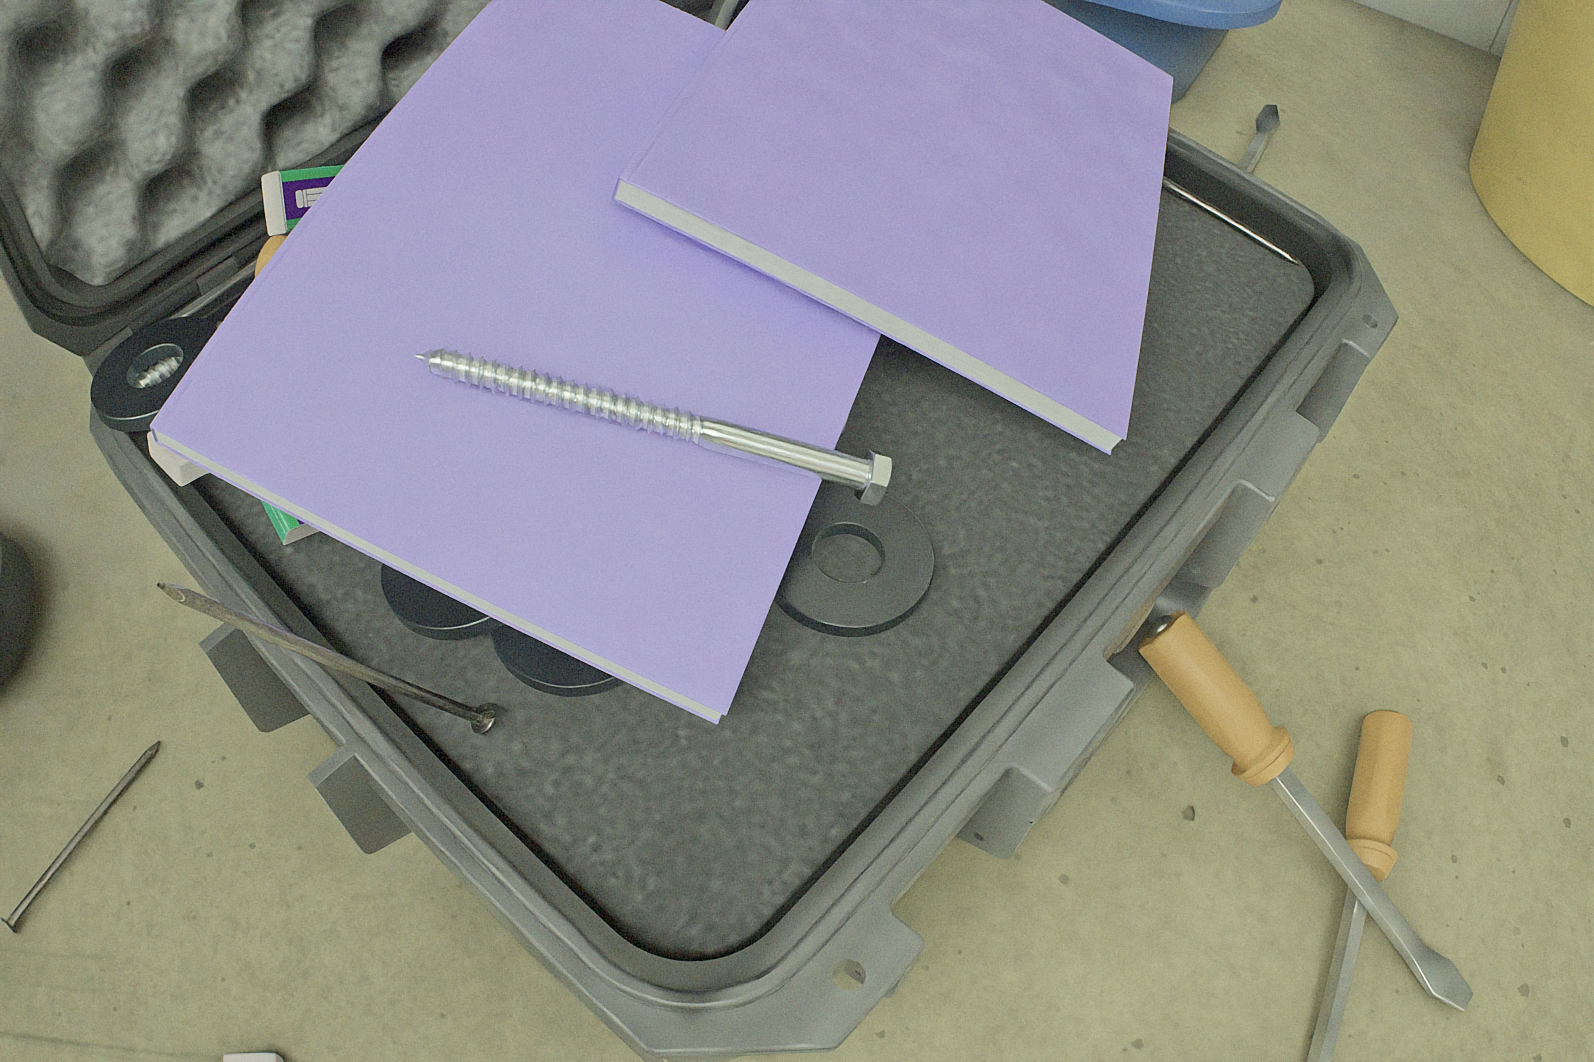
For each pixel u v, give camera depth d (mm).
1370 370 588
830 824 298
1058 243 382
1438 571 512
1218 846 427
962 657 329
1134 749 450
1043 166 402
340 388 294
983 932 404
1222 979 396
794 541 320
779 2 397
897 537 344
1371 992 393
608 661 294
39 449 499
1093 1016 387
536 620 288
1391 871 423
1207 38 646
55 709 422
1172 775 444
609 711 312
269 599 312
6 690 424
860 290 337
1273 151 703
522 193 337
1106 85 449
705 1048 253
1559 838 432
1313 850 428
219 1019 361
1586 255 627
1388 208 682
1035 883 416
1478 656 485
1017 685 313
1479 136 704
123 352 344
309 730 430
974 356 341
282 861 398
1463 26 847
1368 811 413
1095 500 365
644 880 286
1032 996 391
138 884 385
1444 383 589
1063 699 311
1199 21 602
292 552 334
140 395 329
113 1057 345
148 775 411
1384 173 706
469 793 285
